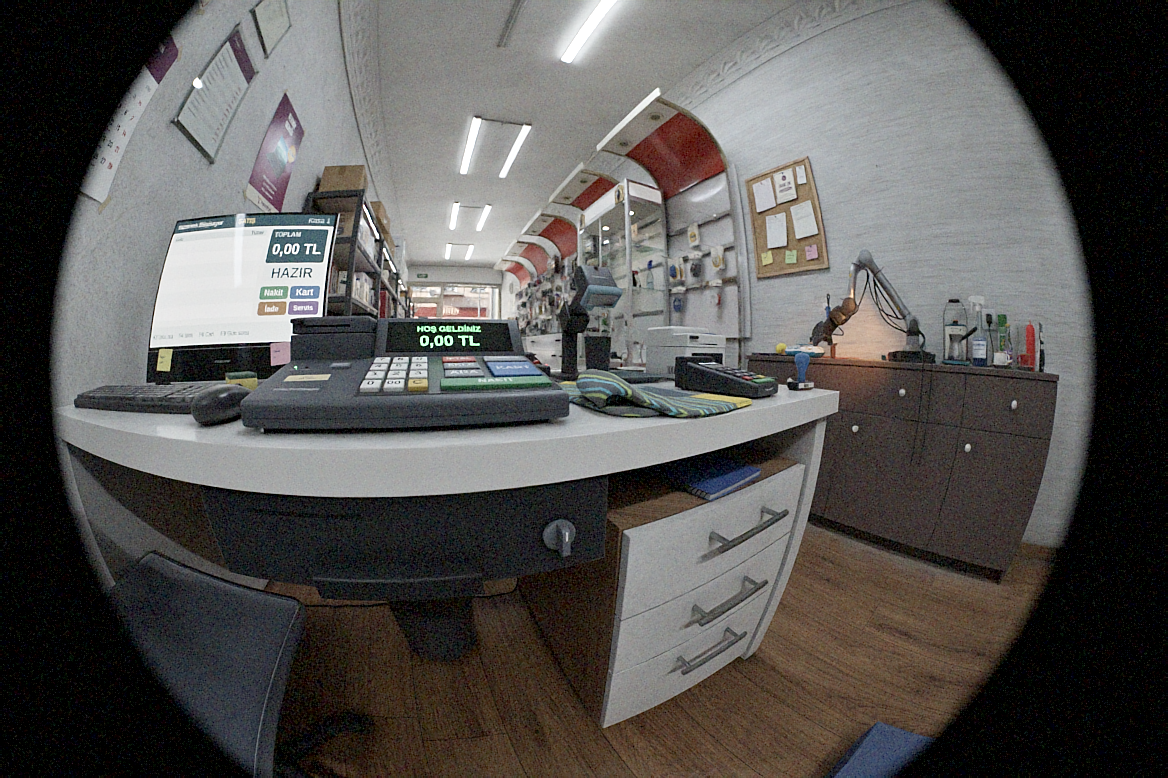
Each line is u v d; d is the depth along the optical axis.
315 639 0.484
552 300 4.980
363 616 0.659
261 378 0.482
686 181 2.252
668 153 2.191
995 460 0.356
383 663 0.502
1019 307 0.322
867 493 0.903
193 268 0.363
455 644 0.586
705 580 0.411
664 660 0.402
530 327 6.220
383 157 2.826
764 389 0.449
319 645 0.469
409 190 3.825
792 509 0.504
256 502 0.168
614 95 2.204
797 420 0.421
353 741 0.212
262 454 0.167
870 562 0.746
